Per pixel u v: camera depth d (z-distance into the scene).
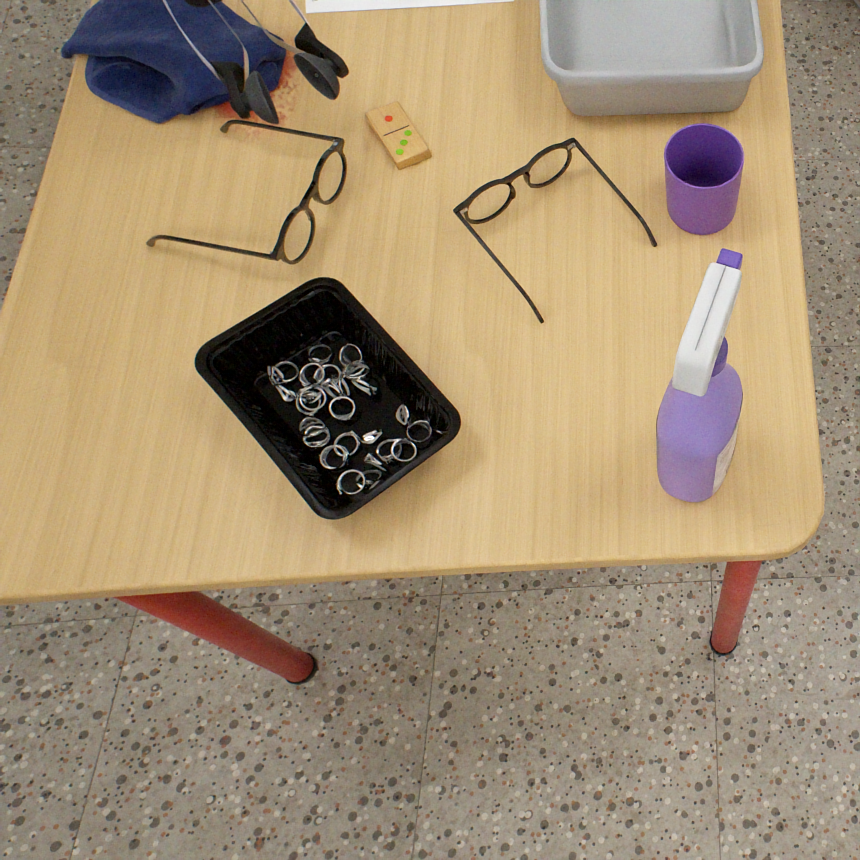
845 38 2.102
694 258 1.010
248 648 1.268
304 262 0.973
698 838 1.424
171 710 1.450
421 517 0.873
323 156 0.967
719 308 0.684
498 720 1.469
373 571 0.852
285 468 0.835
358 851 1.391
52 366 0.910
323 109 1.053
